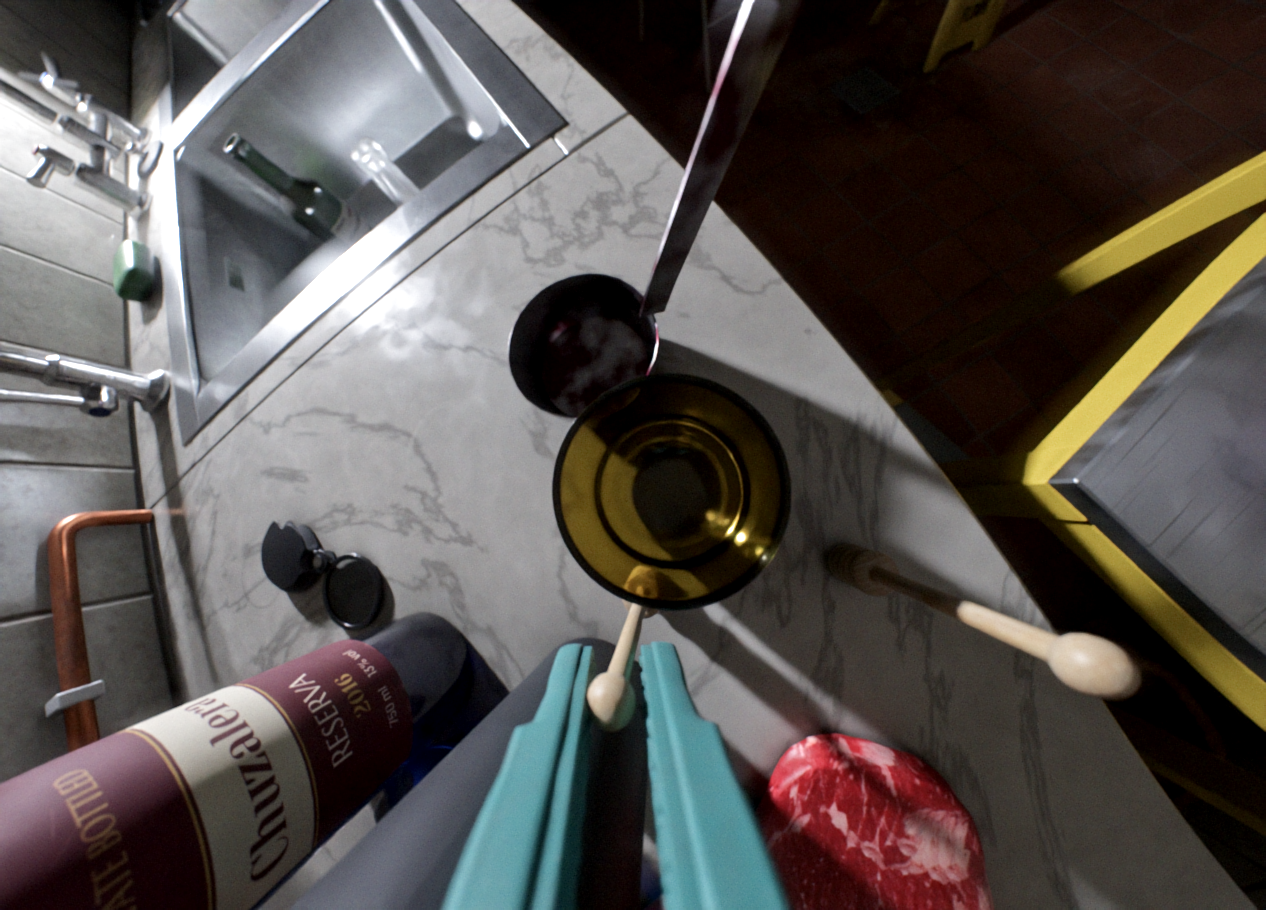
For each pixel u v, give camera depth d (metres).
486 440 0.210
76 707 0.191
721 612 0.168
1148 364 0.155
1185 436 0.132
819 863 0.129
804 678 0.155
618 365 0.192
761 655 0.161
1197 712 0.538
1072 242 0.881
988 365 0.901
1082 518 0.151
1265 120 0.794
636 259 0.203
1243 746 0.571
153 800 0.069
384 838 0.062
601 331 0.196
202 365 0.309
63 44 0.419
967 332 0.497
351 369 0.244
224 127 0.403
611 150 0.218
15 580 0.201
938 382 0.927
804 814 0.133
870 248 1.014
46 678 0.194
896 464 0.158
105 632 0.231
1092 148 0.892
